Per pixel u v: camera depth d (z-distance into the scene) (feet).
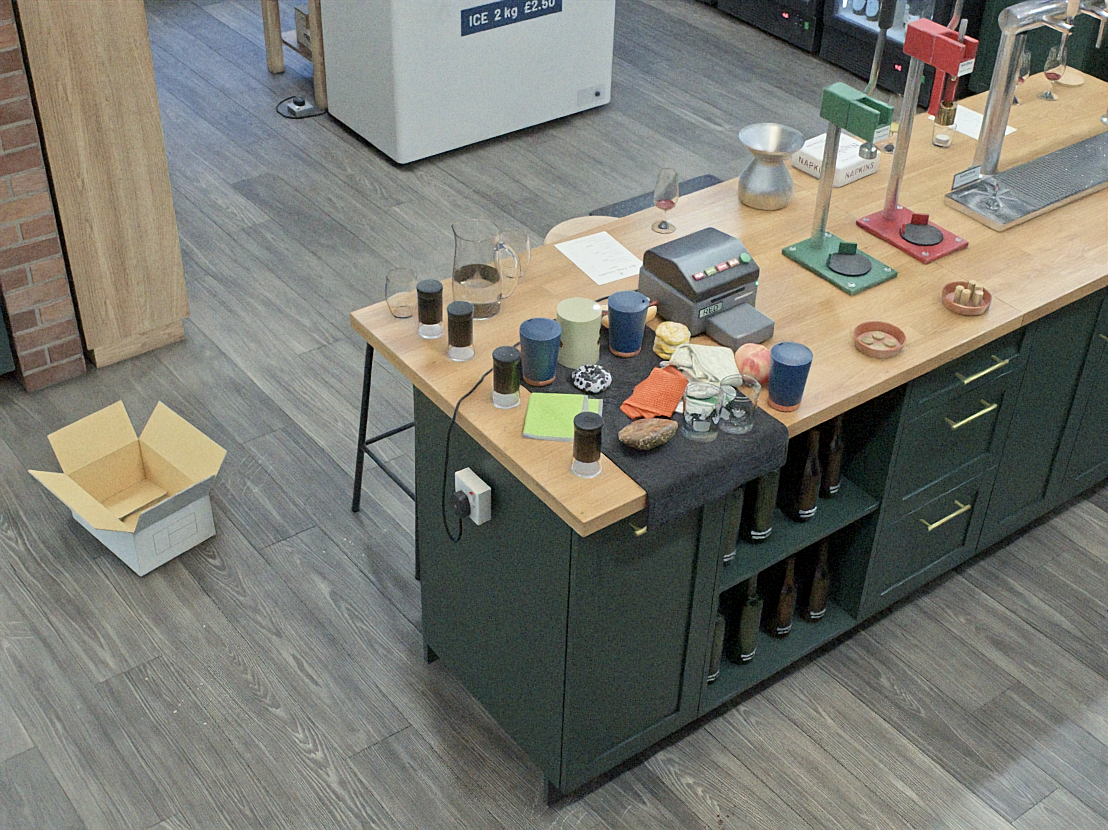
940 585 13.028
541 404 9.807
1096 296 11.740
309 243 17.619
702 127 20.481
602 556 9.411
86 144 14.013
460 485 9.890
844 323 10.753
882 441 11.053
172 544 12.967
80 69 13.583
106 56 13.673
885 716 11.769
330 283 16.893
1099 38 12.126
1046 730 11.685
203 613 12.528
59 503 13.646
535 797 11.039
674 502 9.301
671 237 11.716
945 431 11.397
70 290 15.101
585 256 11.434
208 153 19.478
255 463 14.193
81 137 13.944
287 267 17.158
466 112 19.257
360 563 13.082
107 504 13.578
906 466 11.245
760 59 22.489
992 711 11.836
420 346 10.373
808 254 11.450
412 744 11.425
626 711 10.618
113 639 12.255
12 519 13.448
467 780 11.154
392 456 14.331
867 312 10.883
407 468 14.186
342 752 11.344
